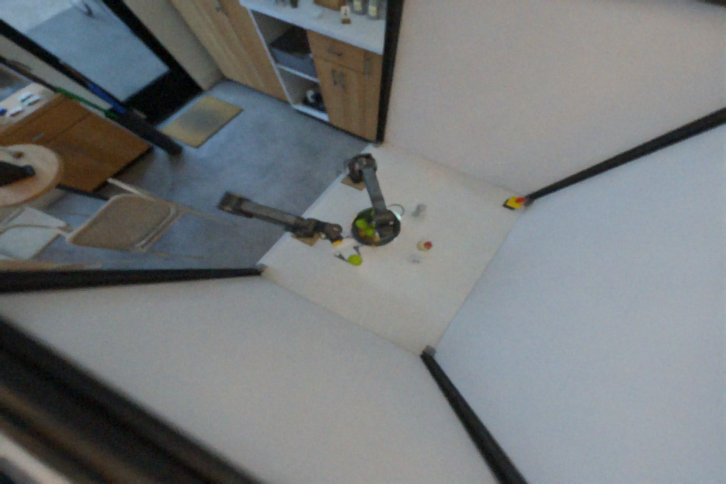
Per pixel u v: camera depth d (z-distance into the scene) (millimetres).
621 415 290
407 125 889
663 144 531
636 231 449
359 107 1555
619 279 413
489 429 428
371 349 646
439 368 682
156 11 1584
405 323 840
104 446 150
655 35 392
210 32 1644
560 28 436
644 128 535
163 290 438
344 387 394
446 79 636
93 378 190
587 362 365
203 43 1810
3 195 1050
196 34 1743
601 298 417
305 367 400
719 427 226
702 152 444
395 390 469
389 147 1063
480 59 549
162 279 460
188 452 169
